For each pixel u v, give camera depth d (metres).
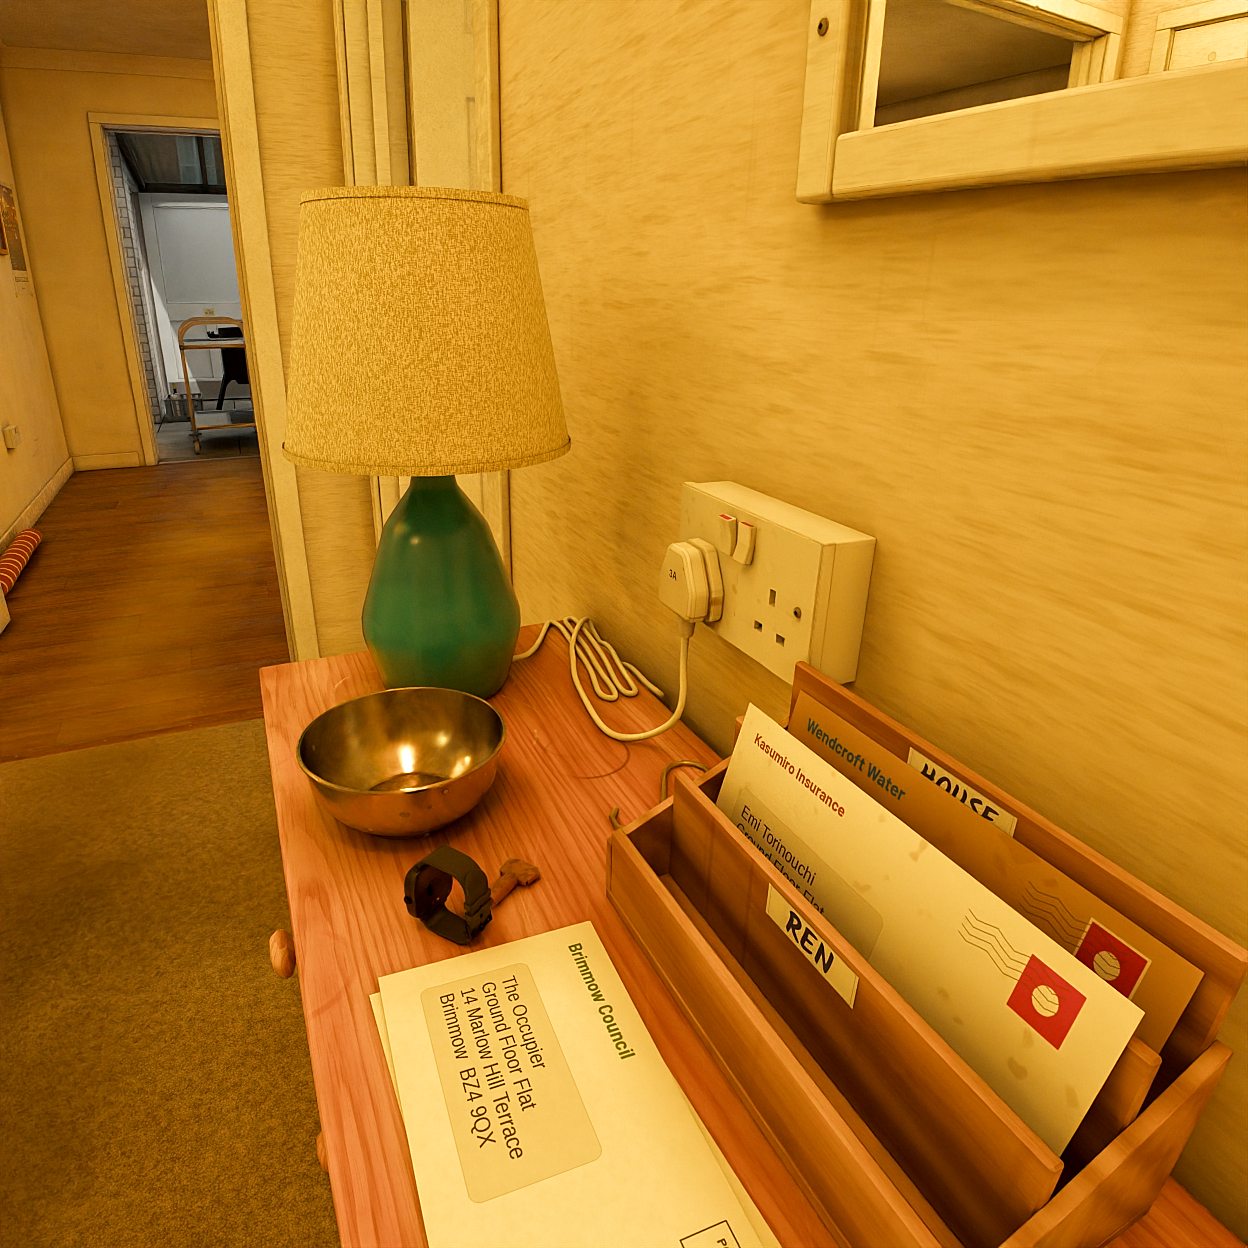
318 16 1.635
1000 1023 0.275
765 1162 0.303
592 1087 0.329
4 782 1.846
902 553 0.410
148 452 5.117
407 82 1.678
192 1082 1.159
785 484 0.491
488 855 0.471
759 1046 0.306
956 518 0.375
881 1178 0.250
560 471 0.833
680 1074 0.339
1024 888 0.306
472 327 0.496
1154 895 0.264
